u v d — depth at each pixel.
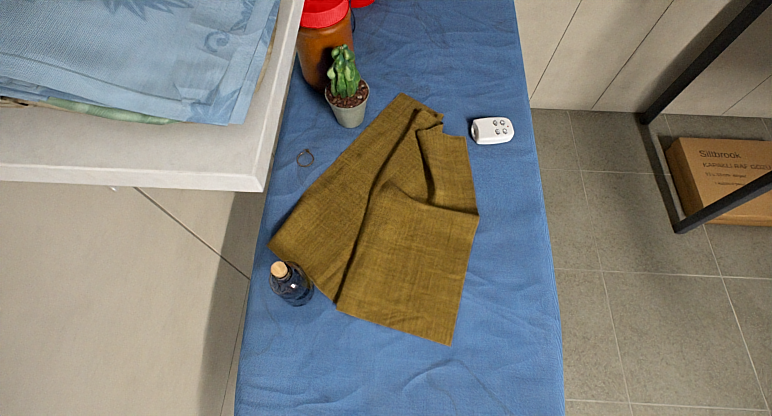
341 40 0.510
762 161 1.497
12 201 0.281
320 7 0.467
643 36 1.368
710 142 1.537
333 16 0.473
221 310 0.647
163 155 0.189
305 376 0.419
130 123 0.198
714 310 1.339
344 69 0.479
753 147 1.527
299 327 0.443
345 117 0.540
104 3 0.199
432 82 0.611
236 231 0.695
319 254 0.481
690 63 1.466
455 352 0.431
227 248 0.659
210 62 0.203
